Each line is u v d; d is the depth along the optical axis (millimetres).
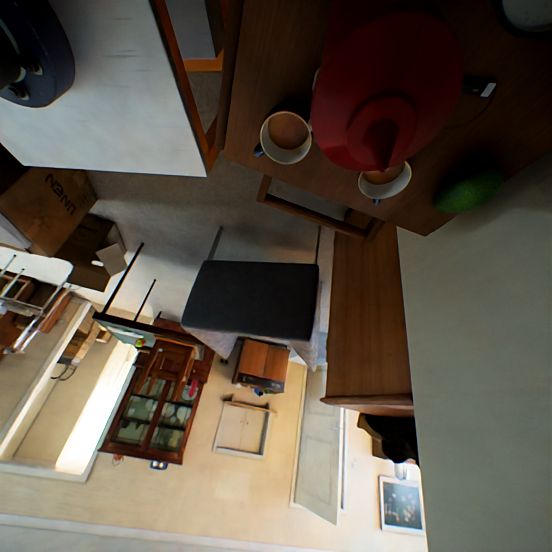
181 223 1672
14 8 259
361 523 3461
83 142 443
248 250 1805
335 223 492
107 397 5944
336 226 494
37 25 275
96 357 5223
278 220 1477
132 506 2866
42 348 3262
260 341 3947
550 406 285
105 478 2902
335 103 133
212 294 1310
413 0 119
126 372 6853
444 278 478
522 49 234
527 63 241
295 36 255
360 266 958
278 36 257
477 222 447
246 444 3579
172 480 3069
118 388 6184
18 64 299
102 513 2772
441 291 476
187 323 1260
